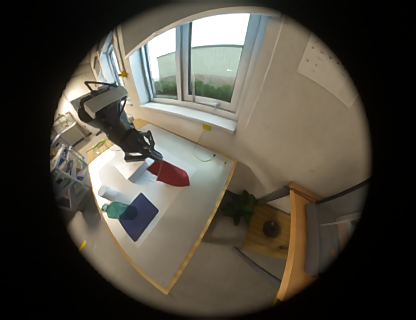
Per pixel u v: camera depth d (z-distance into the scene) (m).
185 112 0.562
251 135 0.433
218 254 0.612
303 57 0.096
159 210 0.285
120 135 0.138
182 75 0.474
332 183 0.261
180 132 0.731
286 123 0.290
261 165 0.533
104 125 0.107
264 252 0.488
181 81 0.508
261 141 0.423
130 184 0.326
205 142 0.662
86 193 0.508
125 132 0.147
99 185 0.264
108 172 0.329
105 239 0.391
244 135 0.456
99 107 0.065
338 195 0.151
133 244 0.168
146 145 0.199
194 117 0.509
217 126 0.473
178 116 0.601
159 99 0.725
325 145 0.217
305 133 0.259
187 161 0.480
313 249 0.131
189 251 0.204
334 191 0.267
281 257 0.419
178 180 0.326
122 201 0.262
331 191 0.285
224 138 0.544
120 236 0.167
